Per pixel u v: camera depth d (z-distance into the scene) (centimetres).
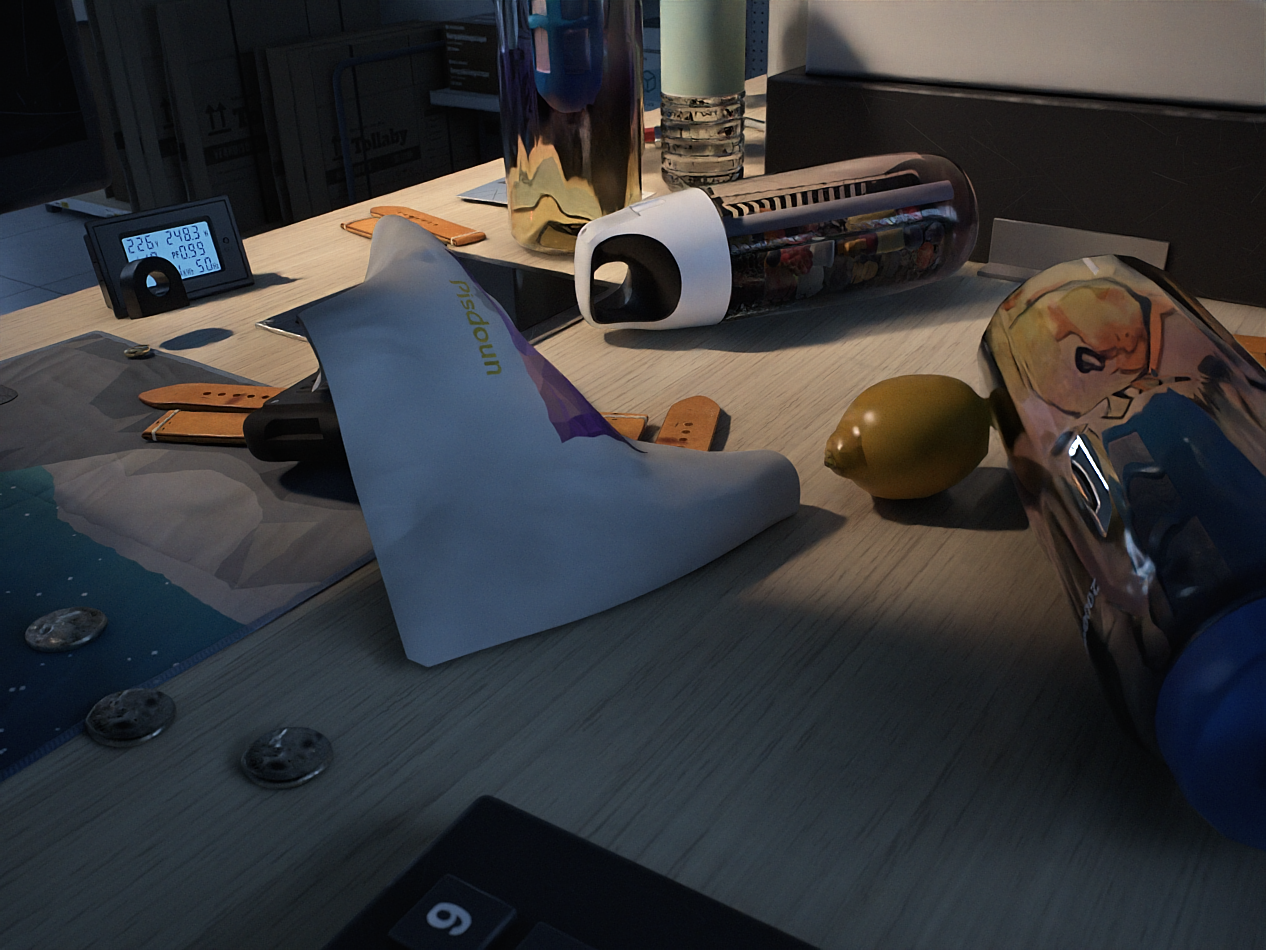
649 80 325.5
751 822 31.9
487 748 34.7
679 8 82.1
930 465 44.5
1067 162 67.7
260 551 44.7
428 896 27.0
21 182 38.9
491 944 26.0
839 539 44.7
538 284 70.4
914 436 44.2
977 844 31.0
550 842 29.0
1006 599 40.9
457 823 29.6
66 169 40.0
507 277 71.6
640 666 38.0
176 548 45.1
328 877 30.5
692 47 82.9
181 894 30.1
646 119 114.1
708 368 59.5
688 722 35.5
